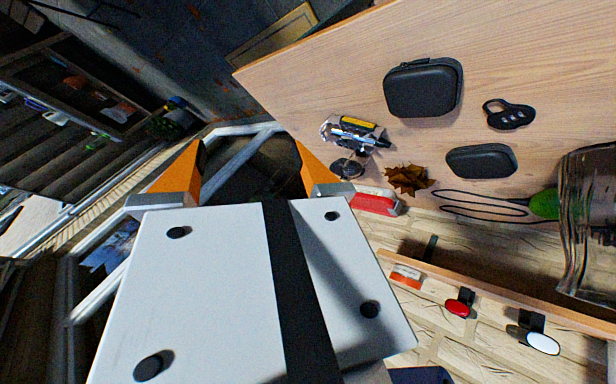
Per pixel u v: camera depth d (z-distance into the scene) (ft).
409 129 1.057
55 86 7.107
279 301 0.203
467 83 0.734
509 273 1.453
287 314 0.194
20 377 3.013
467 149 0.966
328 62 0.874
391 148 1.267
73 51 7.249
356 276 0.266
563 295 1.269
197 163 0.419
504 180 1.139
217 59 4.783
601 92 0.610
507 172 0.944
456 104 0.762
